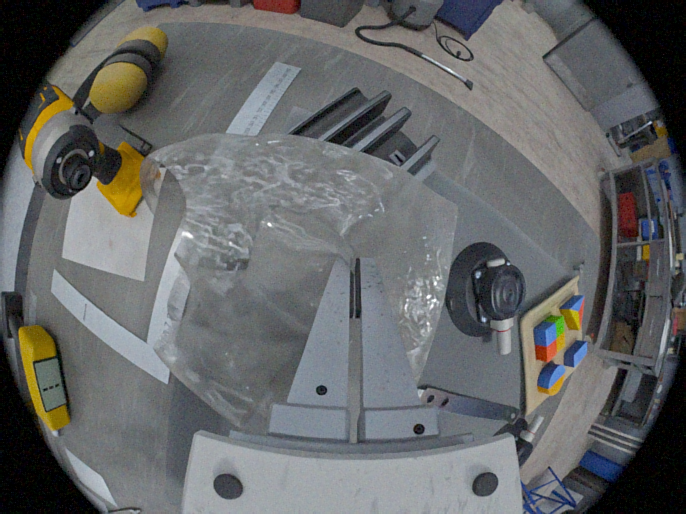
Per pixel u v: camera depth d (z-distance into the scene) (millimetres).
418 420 62
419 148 211
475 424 262
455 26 1426
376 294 106
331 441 58
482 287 233
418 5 1043
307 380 74
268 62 241
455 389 257
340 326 92
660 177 741
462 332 259
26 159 51
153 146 215
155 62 178
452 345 258
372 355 83
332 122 236
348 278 113
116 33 887
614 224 1389
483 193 278
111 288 200
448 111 278
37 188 599
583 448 1629
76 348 180
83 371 179
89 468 146
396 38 1294
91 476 142
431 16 1150
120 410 188
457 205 266
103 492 141
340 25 1204
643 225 1989
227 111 231
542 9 1846
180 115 221
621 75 853
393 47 1281
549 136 1509
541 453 1401
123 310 202
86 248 193
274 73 239
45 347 137
